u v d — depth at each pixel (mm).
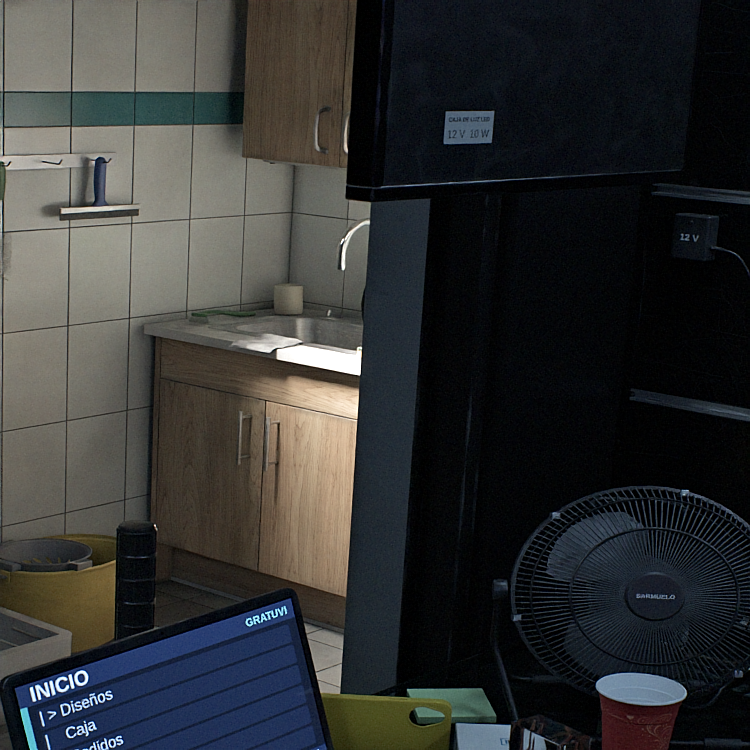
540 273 1879
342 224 4851
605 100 1507
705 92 1915
